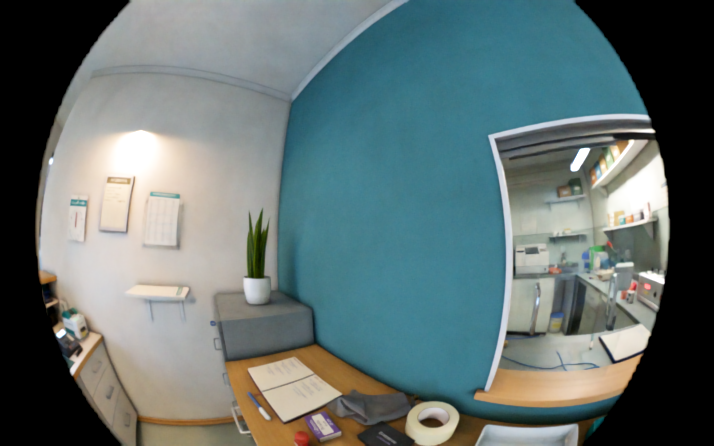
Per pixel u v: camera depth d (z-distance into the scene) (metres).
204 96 0.884
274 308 0.817
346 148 0.745
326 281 0.787
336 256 0.745
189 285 0.829
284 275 1.136
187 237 0.854
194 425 0.509
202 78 0.844
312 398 0.416
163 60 0.510
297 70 1.059
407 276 0.503
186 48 0.537
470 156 0.385
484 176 0.360
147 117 0.607
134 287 0.526
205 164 0.940
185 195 0.854
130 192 0.578
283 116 1.325
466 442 0.186
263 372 0.510
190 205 0.876
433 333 0.422
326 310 0.777
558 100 0.188
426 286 0.457
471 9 0.275
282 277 1.161
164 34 0.311
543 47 0.157
